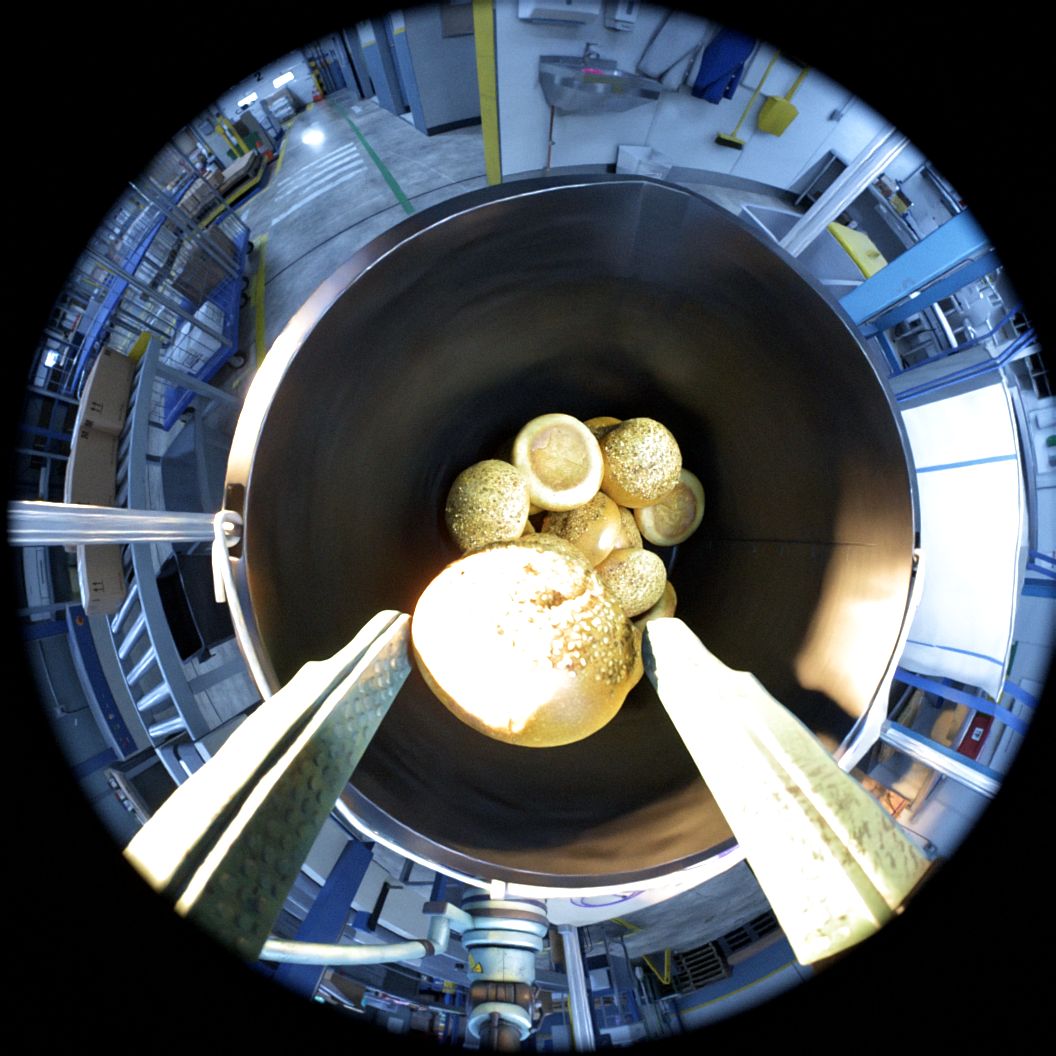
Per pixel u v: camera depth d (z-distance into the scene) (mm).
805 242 232
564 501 228
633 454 229
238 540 77
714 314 141
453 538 225
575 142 817
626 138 799
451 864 73
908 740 260
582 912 329
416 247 84
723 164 955
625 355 207
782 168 838
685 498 266
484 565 87
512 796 116
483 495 202
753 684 51
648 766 144
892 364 654
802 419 149
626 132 750
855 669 101
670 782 127
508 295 136
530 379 226
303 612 97
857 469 121
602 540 227
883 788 584
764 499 208
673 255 118
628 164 931
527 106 532
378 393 127
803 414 146
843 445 126
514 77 341
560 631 73
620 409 284
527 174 1006
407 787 91
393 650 71
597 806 118
